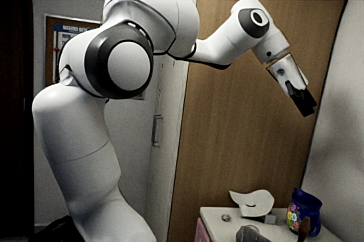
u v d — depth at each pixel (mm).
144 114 1873
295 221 791
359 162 790
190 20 455
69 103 361
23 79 1671
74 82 383
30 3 1568
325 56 925
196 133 902
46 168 1832
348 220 814
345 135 848
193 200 962
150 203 1579
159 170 1268
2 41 1601
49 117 356
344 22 894
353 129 819
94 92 385
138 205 2035
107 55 324
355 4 865
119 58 329
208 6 809
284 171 1008
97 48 325
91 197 419
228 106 900
